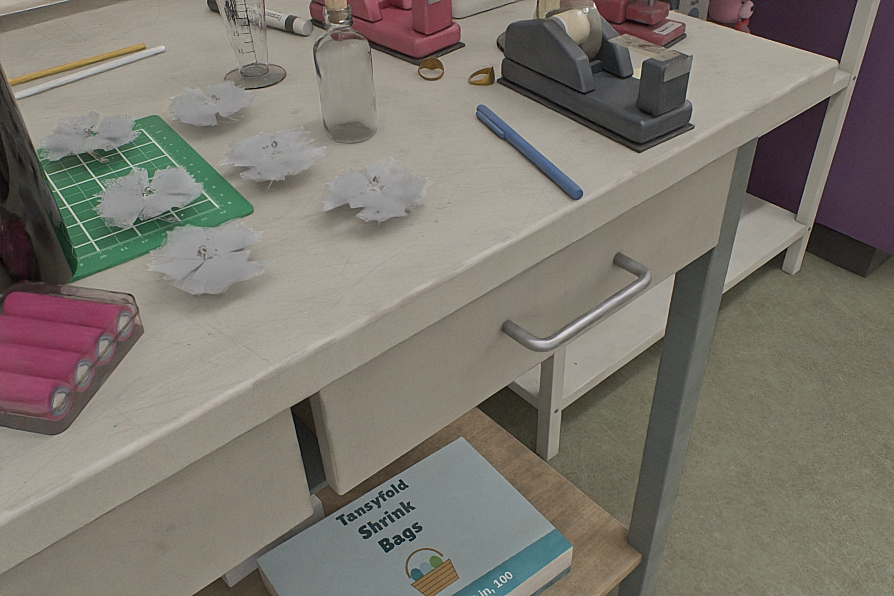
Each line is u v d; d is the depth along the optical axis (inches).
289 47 28.67
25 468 14.02
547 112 24.04
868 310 70.62
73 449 14.32
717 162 26.32
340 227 19.58
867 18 59.79
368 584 40.04
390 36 27.38
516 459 48.91
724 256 31.36
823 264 75.97
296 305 17.29
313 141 23.08
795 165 73.61
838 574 50.92
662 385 36.12
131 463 14.46
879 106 65.47
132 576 17.38
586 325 22.39
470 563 40.78
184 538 17.90
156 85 26.47
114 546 16.63
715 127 23.03
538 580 40.90
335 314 17.01
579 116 23.52
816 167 68.19
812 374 64.74
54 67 27.35
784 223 71.77
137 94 25.96
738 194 29.60
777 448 58.96
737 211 30.23
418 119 23.95
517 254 19.36
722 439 59.78
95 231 19.58
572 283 23.82
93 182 21.43
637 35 27.36
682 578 51.04
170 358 16.10
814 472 57.17
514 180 21.05
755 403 62.48
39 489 13.65
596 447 59.57
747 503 55.30
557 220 19.81
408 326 17.88
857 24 60.53
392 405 20.73
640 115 21.81
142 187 21.14
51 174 21.84
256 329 16.71
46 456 14.21
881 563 51.42
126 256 18.72
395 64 27.19
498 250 18.80
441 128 23.46
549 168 20.89
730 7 58.93
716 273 31.61
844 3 64.06
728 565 51.65
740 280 67.18
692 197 26.30
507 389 64.51
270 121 24.16
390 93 25.42
